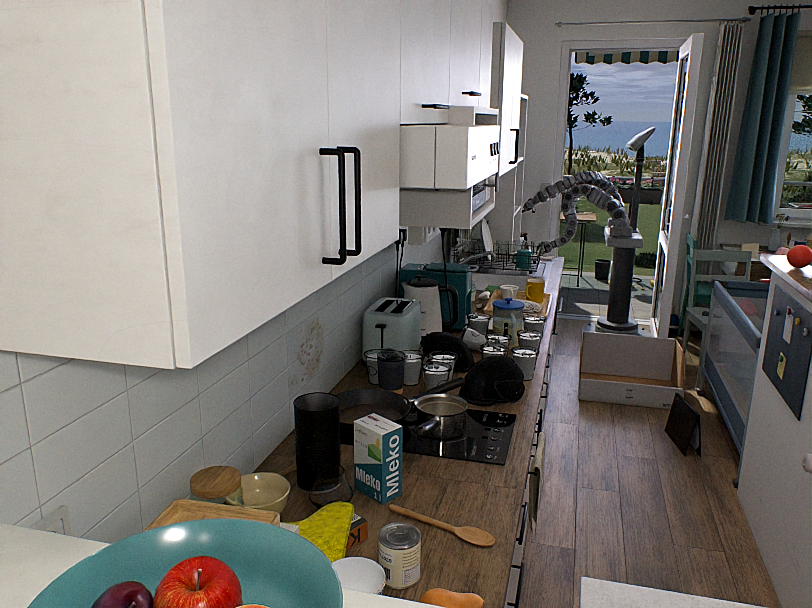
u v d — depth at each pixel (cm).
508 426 179.2
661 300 483.3
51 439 93.4
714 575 259.2
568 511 300.8
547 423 388.0
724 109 498.8
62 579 56.2
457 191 186.5
